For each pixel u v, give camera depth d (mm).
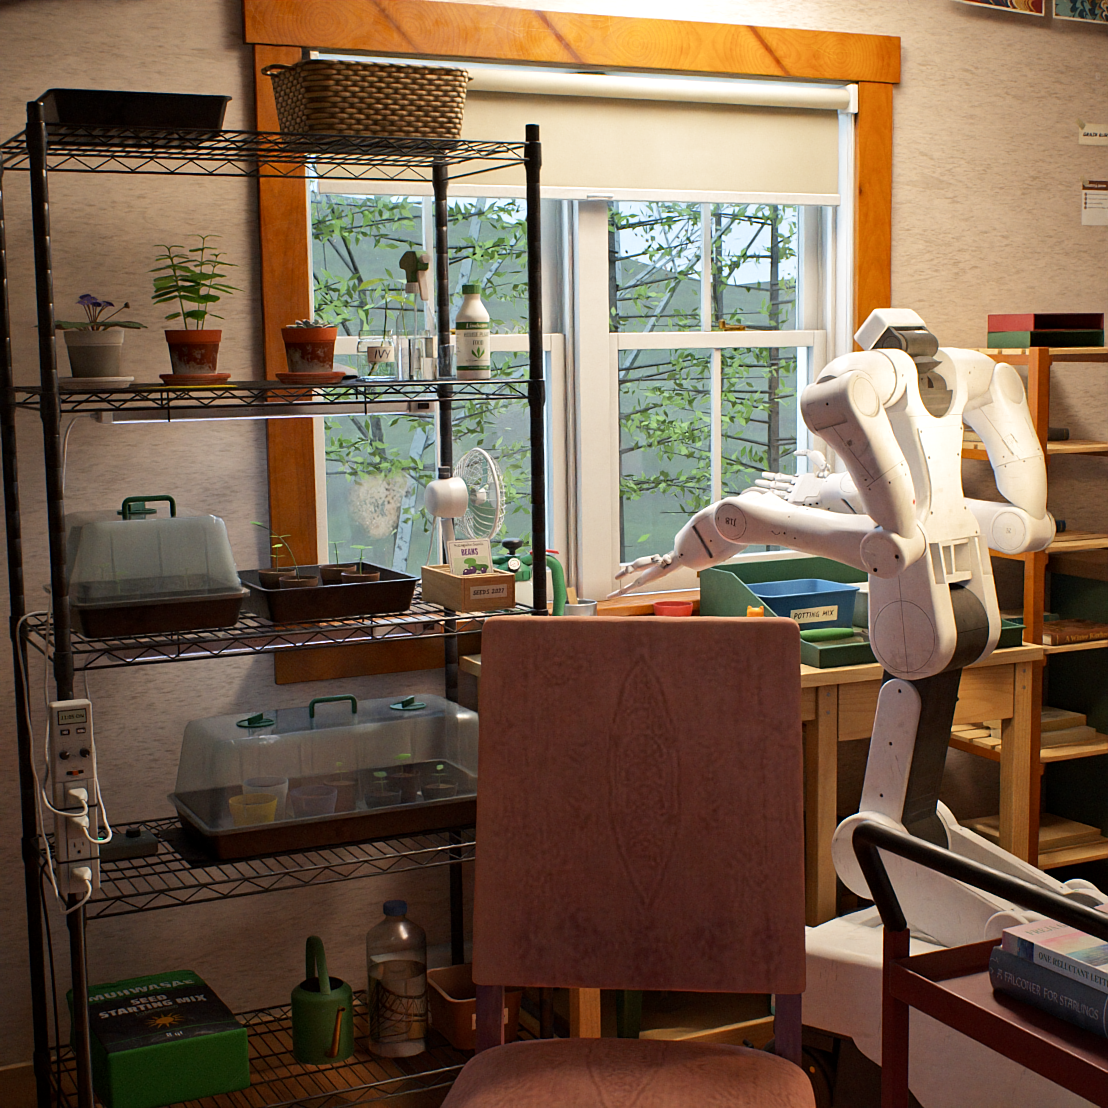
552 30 3555
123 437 3286
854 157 3934
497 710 2418
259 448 3404
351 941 3602
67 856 2758
